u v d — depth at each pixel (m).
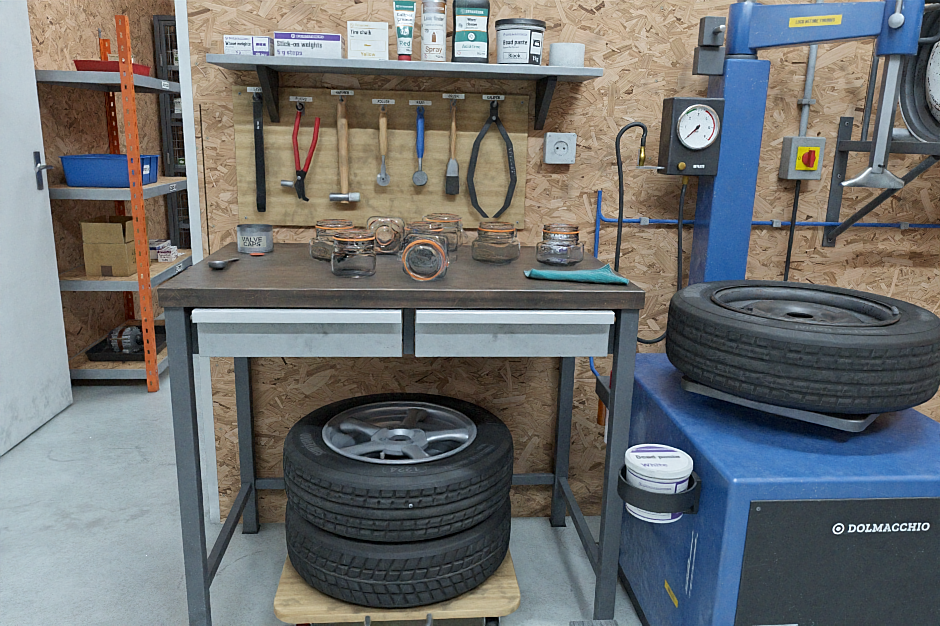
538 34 1.818
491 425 1.872
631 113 2.054
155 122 4.609
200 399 3.269
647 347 2.232
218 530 2.213
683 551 1.535
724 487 1.338
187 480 1.565
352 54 1.814
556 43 1.843
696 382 1.627
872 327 1.418
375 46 1.815
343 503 1.603
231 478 2.216
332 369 2.160
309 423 1.852
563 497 2.167
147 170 3.381
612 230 2.132
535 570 2.054
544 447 2.284
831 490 1.332
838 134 2.115
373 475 1.592
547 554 2.134
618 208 2.118
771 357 1.413
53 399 3.008
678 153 1.913
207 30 1.904
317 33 1.765
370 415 1.991
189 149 1.972
